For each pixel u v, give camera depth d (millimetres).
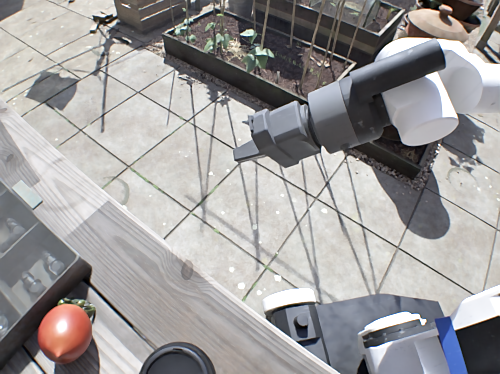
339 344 937
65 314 281
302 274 1246
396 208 1470
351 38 2019
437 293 1220
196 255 1267
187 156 1585
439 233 1396
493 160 1723
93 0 2709
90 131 1652
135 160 1550
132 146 1605
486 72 320
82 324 285
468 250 1349
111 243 392
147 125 1706
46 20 2461
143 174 1500
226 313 350
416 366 444
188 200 1425
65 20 2451
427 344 456
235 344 330
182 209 1395
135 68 2030
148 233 404
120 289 357
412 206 1483
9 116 524
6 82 1903
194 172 1526
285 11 2179
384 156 1597
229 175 1537
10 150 475
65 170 457
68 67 2016
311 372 317
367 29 1924
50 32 2320
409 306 1018
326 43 2161
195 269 379
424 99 300
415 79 296
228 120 1768
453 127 312
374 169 1613
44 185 438
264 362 321
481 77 317
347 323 978
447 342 396
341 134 349
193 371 223
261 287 1202
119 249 388
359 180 1560
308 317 944
